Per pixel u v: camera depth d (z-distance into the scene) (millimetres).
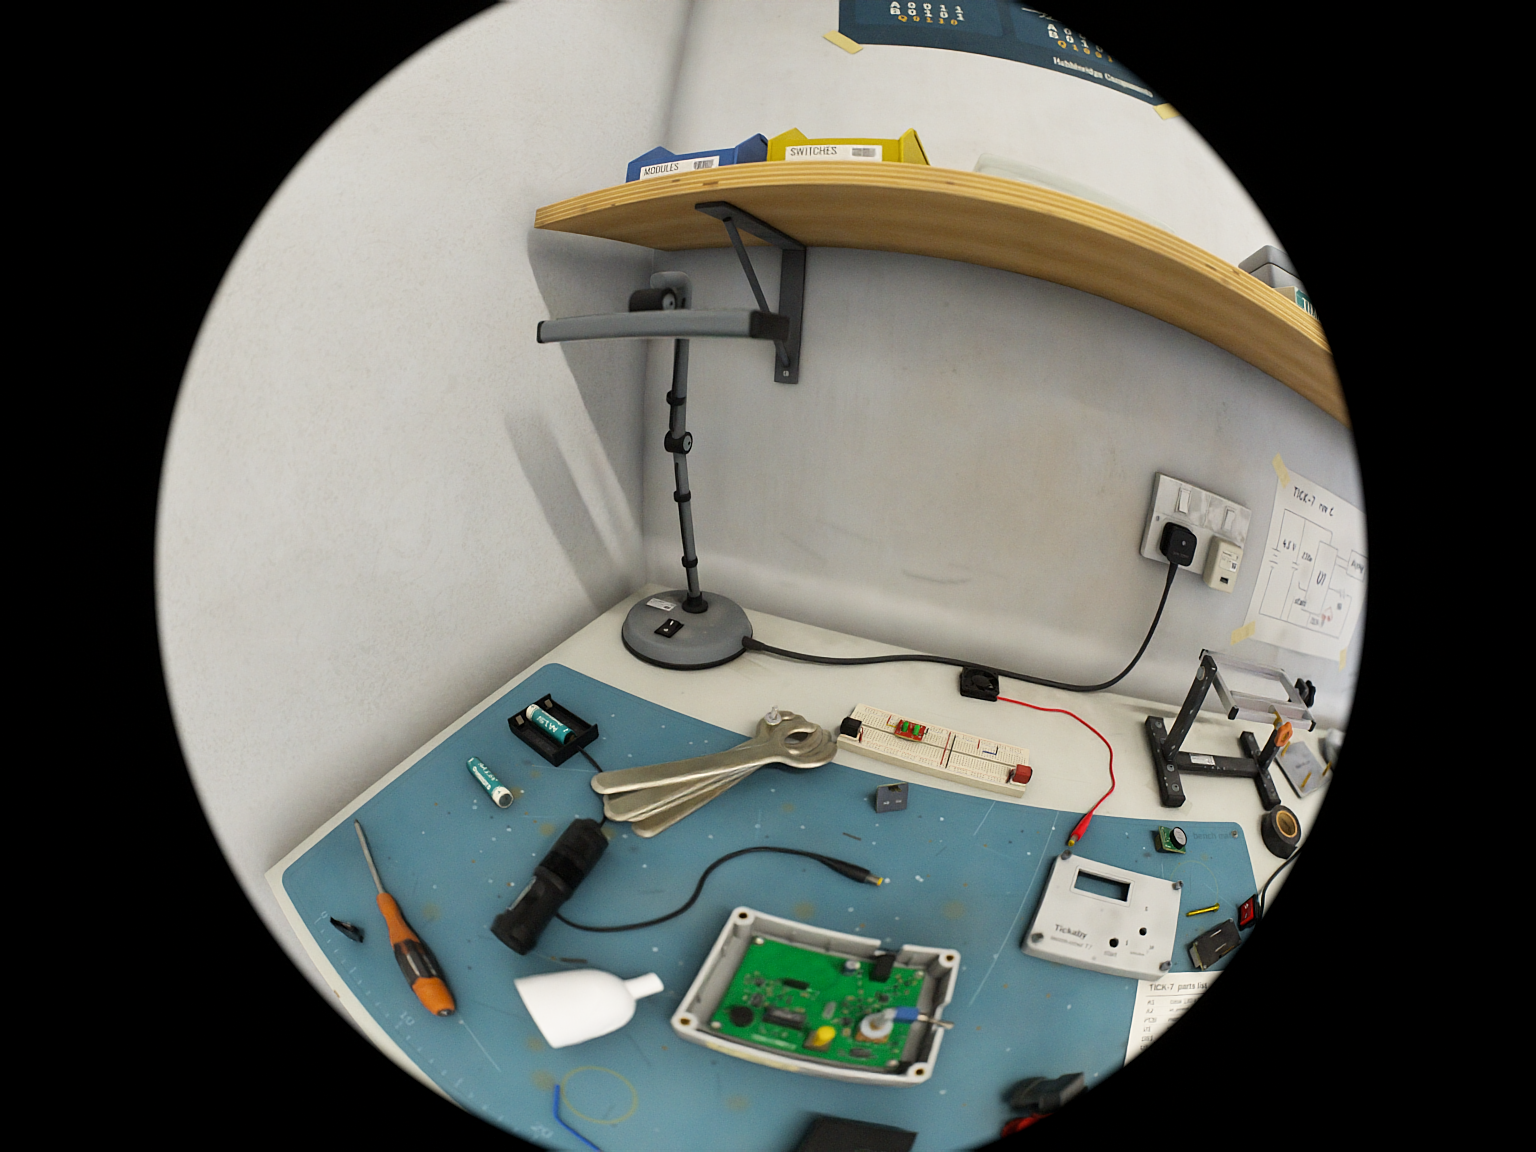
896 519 538
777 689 483
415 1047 111
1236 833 234
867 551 562
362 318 237
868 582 574
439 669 386
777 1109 132
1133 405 391
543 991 157
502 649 464
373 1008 120
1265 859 192
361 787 294
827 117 396
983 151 352
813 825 333
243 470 173
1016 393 443
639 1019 182
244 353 147
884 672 515
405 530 332
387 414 289
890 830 328
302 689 241
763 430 562
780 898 274
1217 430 347
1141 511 421
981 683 483
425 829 269
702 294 532
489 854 269
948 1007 188
